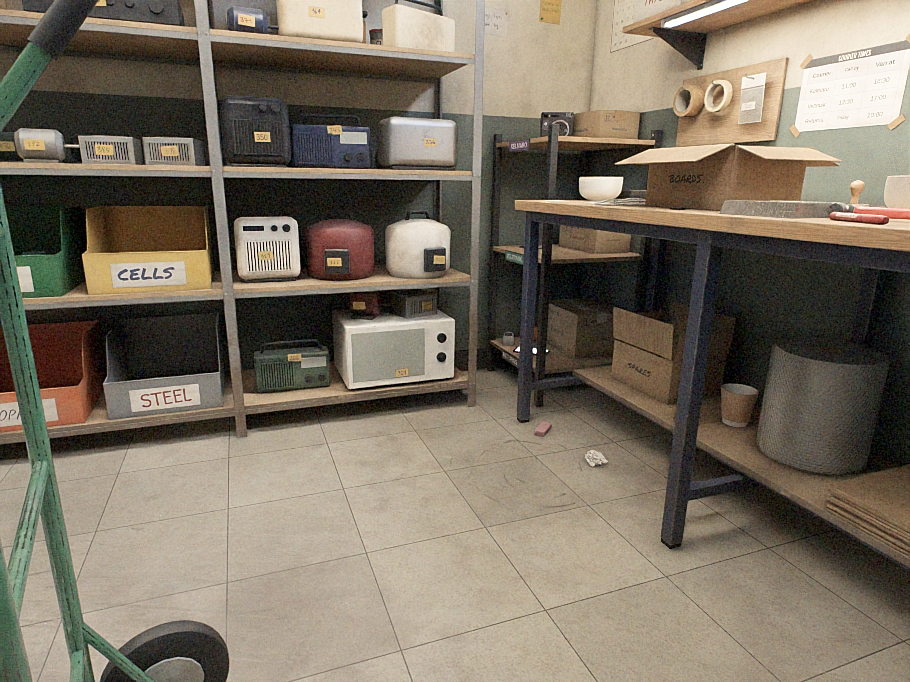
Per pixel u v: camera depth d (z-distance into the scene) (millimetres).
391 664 1107
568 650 1145
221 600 1270
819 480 1419
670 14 1801
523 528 1547
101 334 2227
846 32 1569
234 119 1875
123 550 1436
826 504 1312
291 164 2310
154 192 2166
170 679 932
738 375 2014
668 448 2026
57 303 1763
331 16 1901
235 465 1869
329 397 2153
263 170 1872
